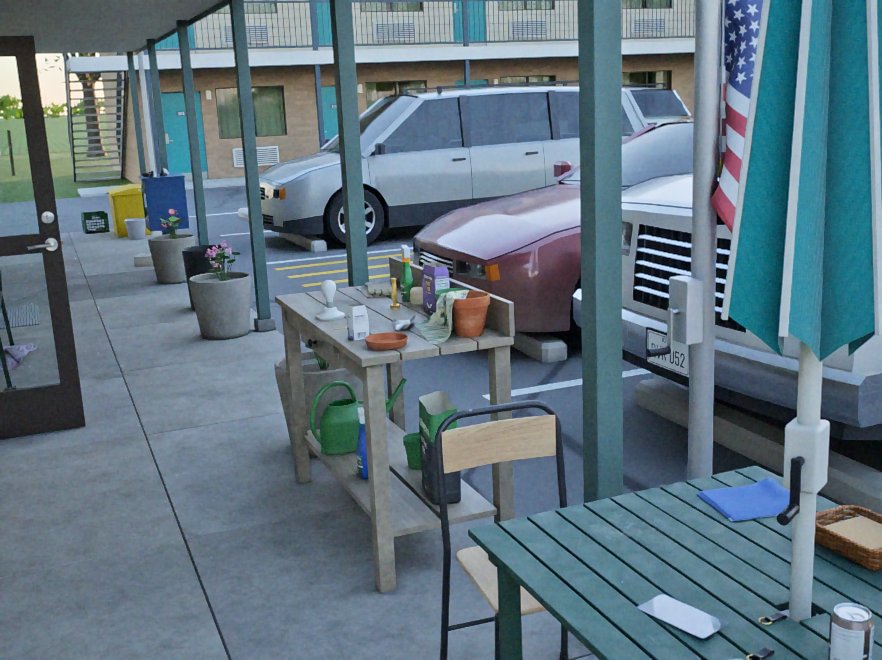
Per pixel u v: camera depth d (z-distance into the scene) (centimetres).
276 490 441.0
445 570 274.2
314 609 336.0
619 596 187.8
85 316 836.5
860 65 150.3
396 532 341.9
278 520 409.3
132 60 1404.8
